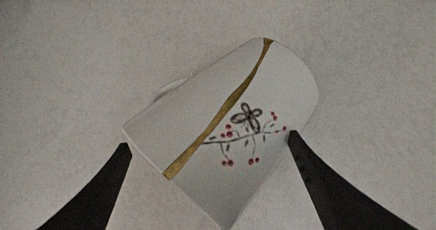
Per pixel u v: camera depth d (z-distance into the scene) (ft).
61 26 0.701
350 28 0.639
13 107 0.659
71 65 0.673
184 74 0.645
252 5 0.673
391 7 0.643
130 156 0.370
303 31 0.646
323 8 0.656
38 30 0.703
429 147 0.566
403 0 0.645
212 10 0.678
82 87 0.657
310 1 0.663
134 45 0.672
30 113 0.652
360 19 0.642
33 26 0.707
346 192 0.260
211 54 0.651
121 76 0.656
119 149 0.345
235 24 0.664
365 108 0.594
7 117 0.654
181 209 0.575
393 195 0.550
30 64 0.682
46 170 0.617
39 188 0.609
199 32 0.667
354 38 0.633
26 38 0.701
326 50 0.631
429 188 0.548
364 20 0.641
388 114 0.587
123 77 0.655
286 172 0.576
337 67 0.620
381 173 0.561
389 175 0.559
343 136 0.584
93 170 0.609
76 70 0.669
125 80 0.653
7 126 0.649
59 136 0.633
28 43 0.697
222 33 0.661
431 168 0.556
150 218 0.576
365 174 0.563
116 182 0.315
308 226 0.549
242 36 0.656
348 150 0.577
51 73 0.672
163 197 0.584
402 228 0.220
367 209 0.240
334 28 0.642
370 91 0.602
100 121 0.634
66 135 0.632
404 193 0.550
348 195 0.256
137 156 0.608
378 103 0.594
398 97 0.594
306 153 0.322
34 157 0.626
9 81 0.676
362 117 0.590
